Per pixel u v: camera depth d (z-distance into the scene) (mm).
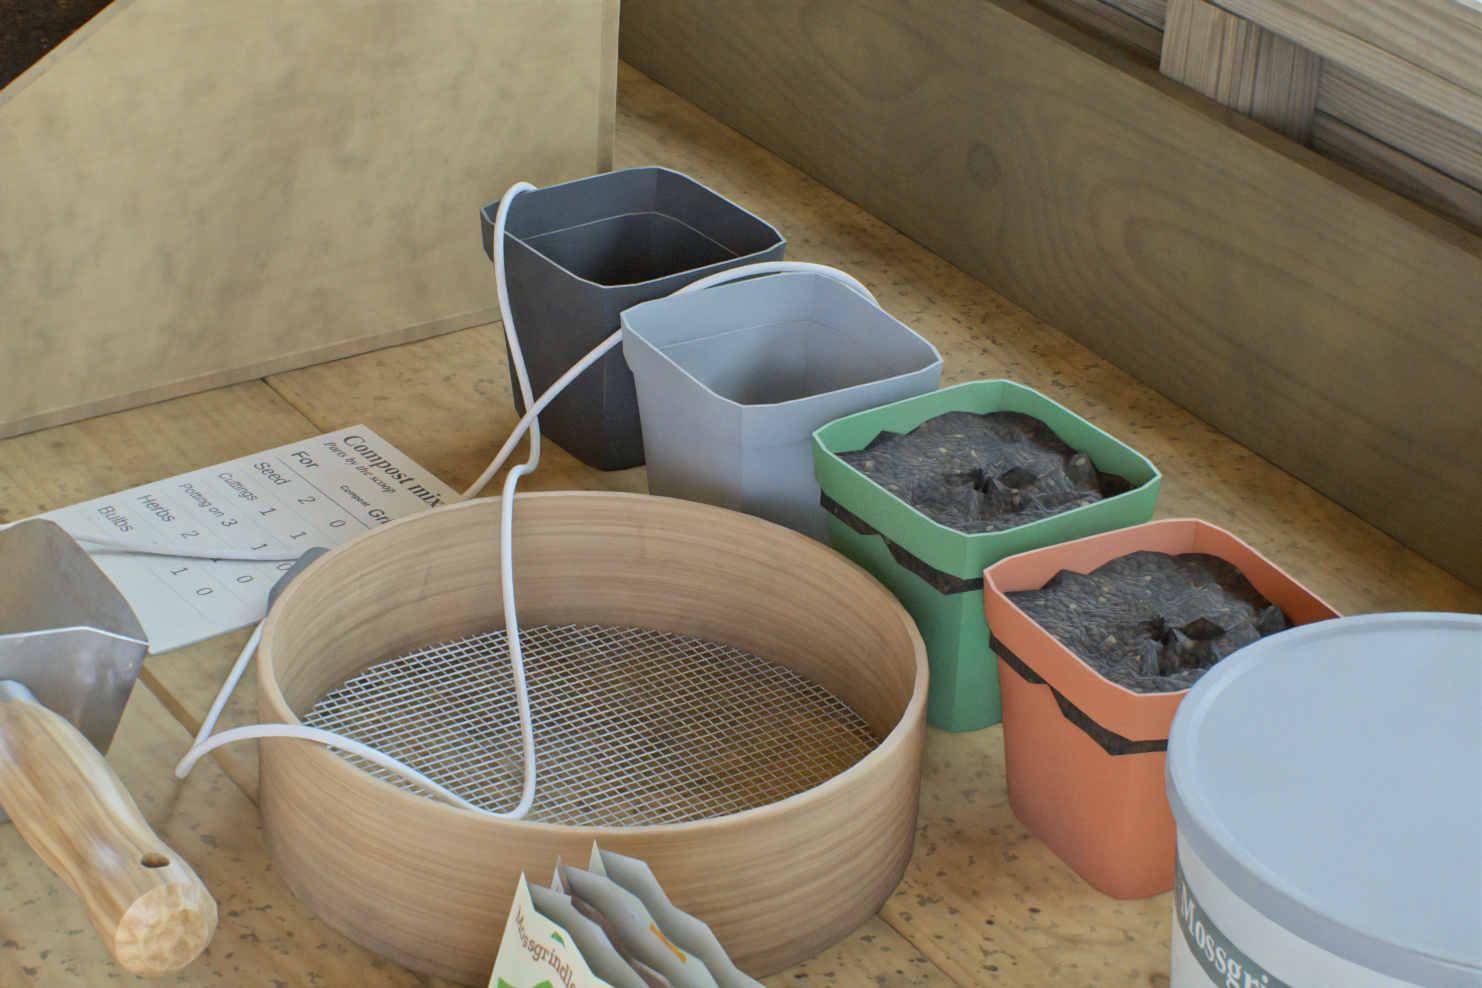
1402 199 1249
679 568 1159
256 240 1313
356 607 1125
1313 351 1287
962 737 1139
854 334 1247
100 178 1262
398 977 1007
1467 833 877
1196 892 890
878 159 1497
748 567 1149
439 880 991
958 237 1460
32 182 1247
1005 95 1410
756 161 1559
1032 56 1390
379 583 1130
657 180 1338
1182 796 883
